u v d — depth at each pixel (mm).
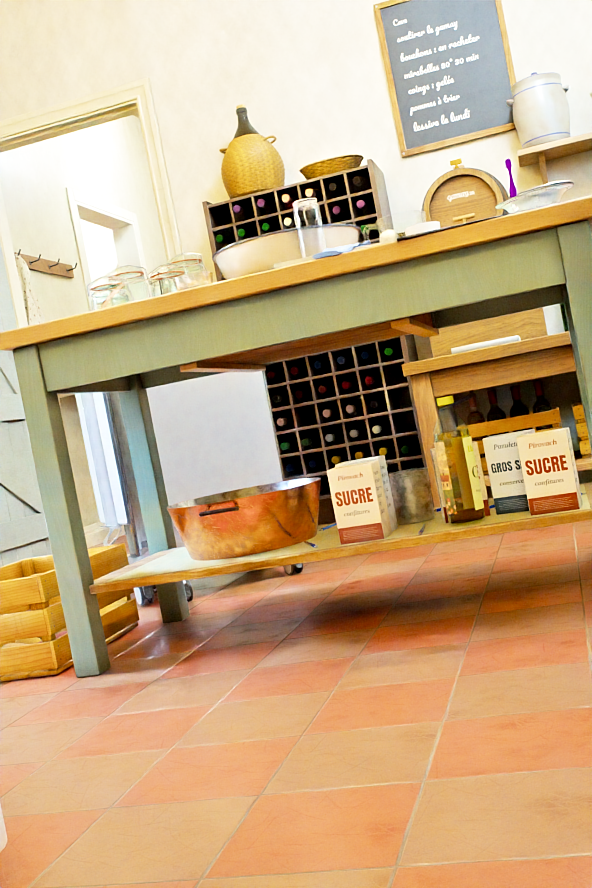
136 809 1308
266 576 3178
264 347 2093
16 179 5513
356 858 1043
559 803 1085
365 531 2065
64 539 2168
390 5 4093
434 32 4062
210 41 4316
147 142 4409
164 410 2960
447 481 2023
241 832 1168
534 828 1036
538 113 3786
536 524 1940
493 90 4019
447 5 4041
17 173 5536
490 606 2130
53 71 4511
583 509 1939
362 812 1160
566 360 3368
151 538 2658
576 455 3764
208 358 2075
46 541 4555
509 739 1309
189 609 2819
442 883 955
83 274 6095
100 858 1169
